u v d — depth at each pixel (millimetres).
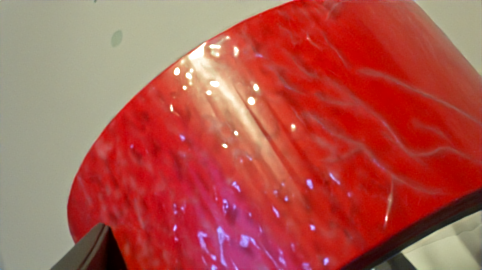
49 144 335
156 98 163
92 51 337
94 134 323
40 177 333
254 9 298
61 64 345
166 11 321
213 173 151
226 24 303
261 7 296
